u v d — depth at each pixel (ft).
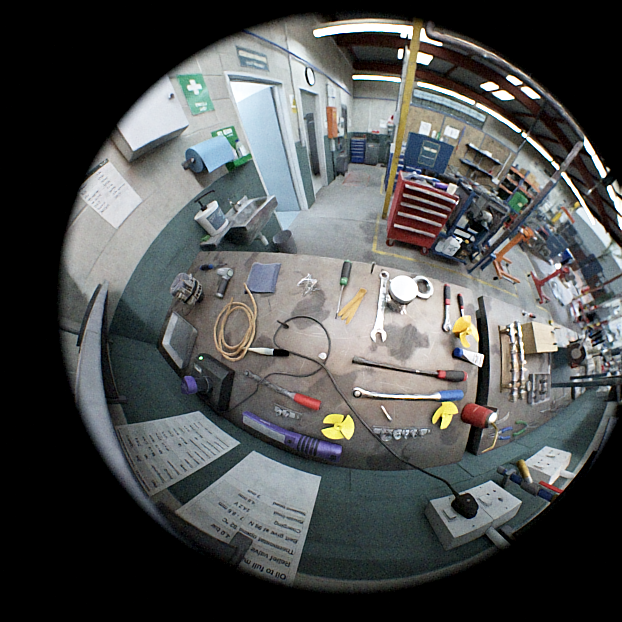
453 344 1.290
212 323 1.366
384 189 8.389
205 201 1.736
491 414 0.650
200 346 1.227
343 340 1.335
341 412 1.057
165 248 1.215
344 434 0.907
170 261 1.398
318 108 3.250
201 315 1.405
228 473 0.327
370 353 1.285
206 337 1.284
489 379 1.081
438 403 1.046
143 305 0.919
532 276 5.120
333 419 0.989
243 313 1.433
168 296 1.475
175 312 1.273
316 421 1.012
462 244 4.353
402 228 4.522
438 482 0.497
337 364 1.243
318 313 1.444
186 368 1.074
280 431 0.856
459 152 4.579
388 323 1.402
